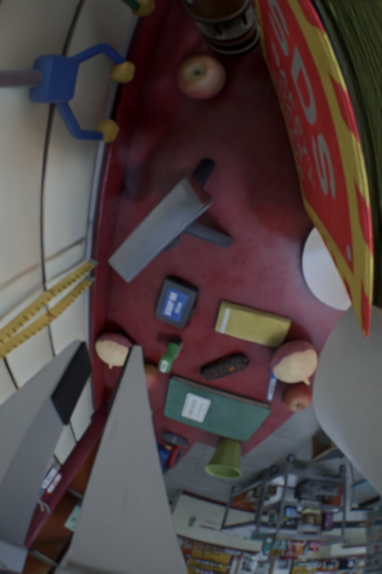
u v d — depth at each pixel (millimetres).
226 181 387
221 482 2921
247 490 2493
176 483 3453
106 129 253
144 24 246
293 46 99
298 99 153
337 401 149
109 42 212
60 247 329
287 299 447
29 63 143
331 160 116
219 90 295
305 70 99
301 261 408
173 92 341
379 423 103
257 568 4729
